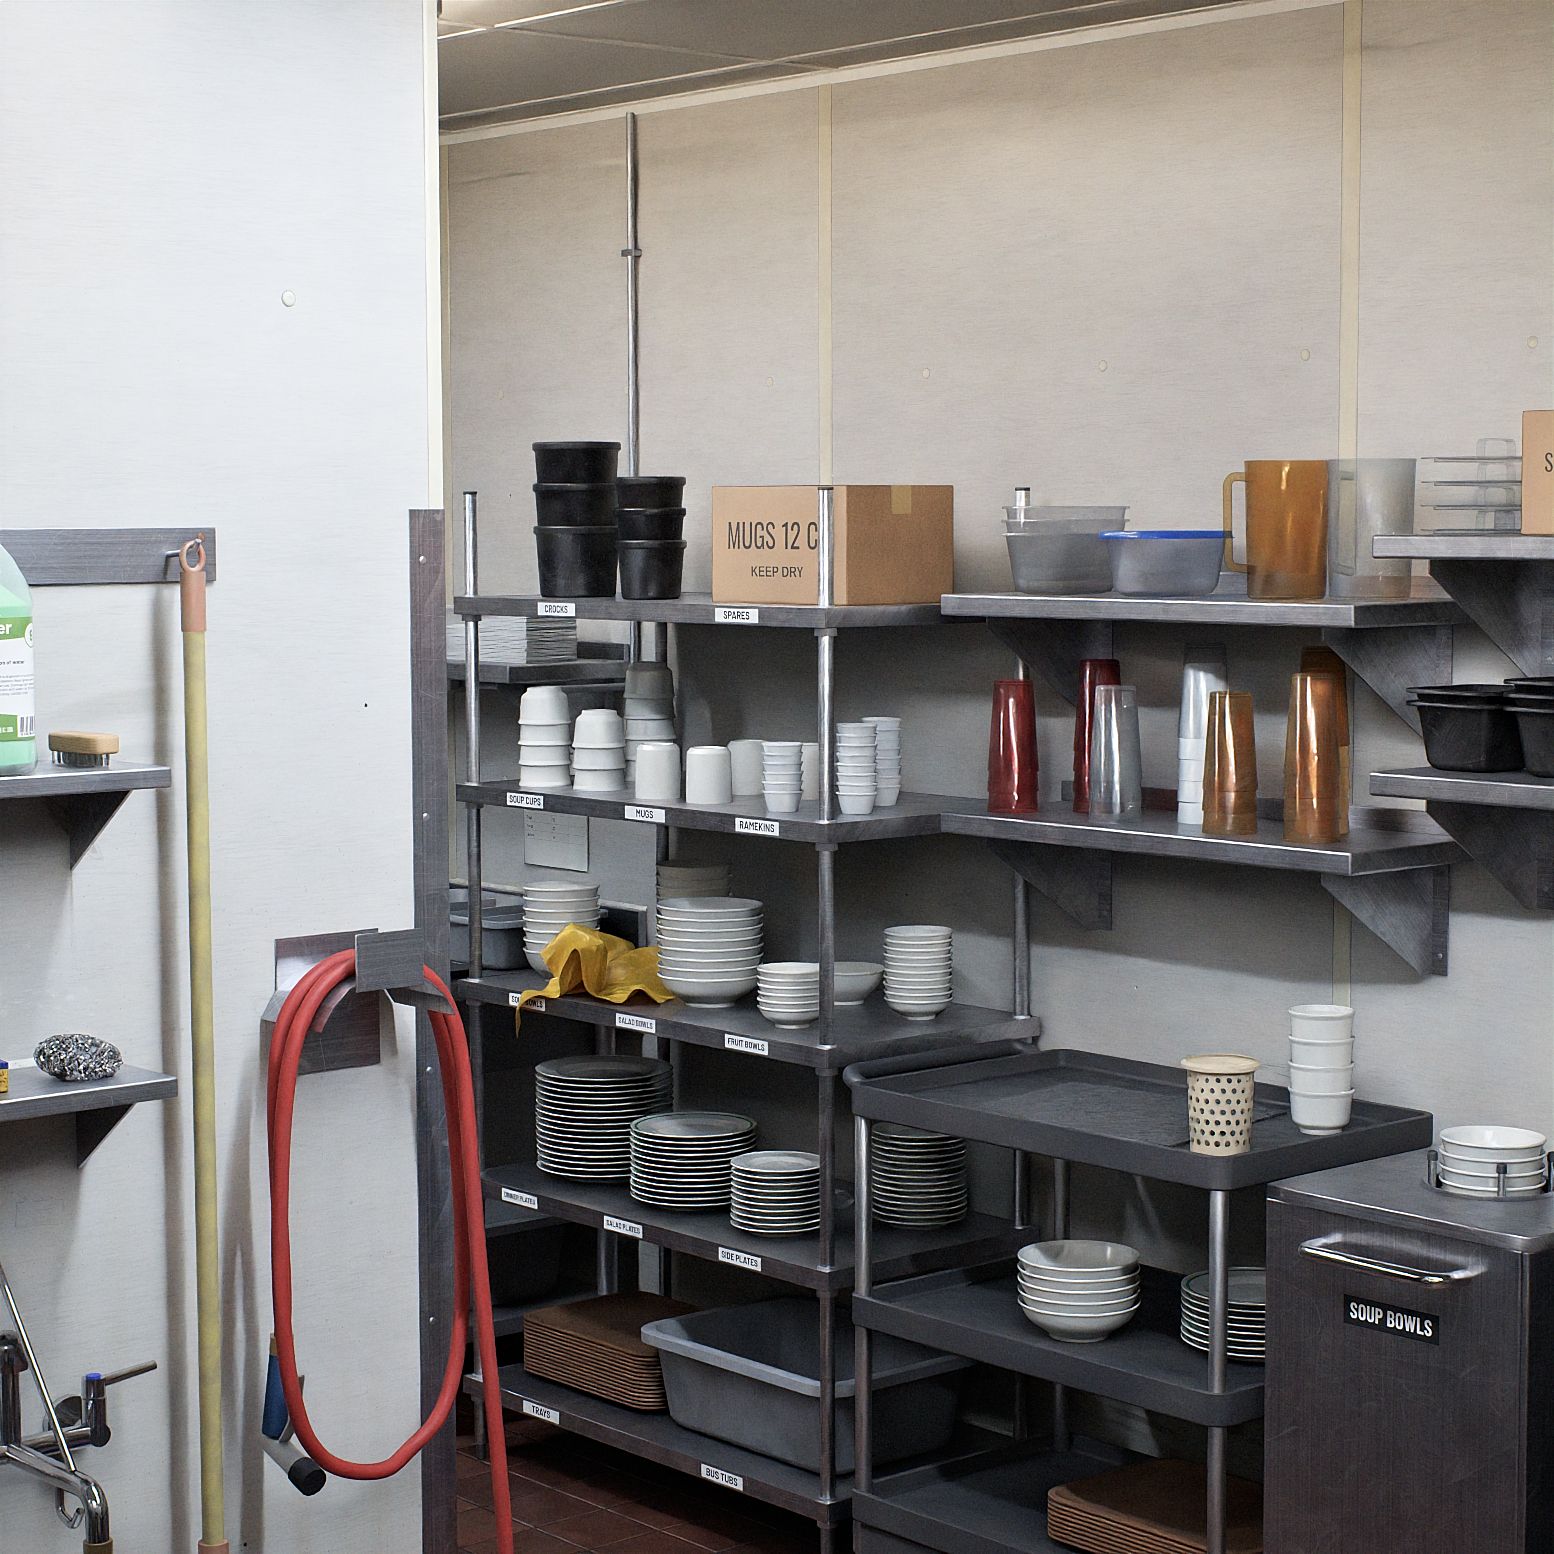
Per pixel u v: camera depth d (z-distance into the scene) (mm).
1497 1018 4712
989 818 5084
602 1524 5558
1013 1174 5442
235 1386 3577
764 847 5983
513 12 5040
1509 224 4614
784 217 5835
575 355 6343
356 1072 3659
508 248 6495
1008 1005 5504
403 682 3669
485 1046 6124
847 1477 5303
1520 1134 4366
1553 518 4255
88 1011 3424
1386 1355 4206
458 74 5743
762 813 5251
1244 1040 5095
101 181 3373
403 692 3670
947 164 5499
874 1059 5165
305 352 3554
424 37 3632
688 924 5484
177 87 3427
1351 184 4827
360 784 3638
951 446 5532
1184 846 4766
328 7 3546
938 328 5540
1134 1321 4926
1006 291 5407
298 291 3543
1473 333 4674
